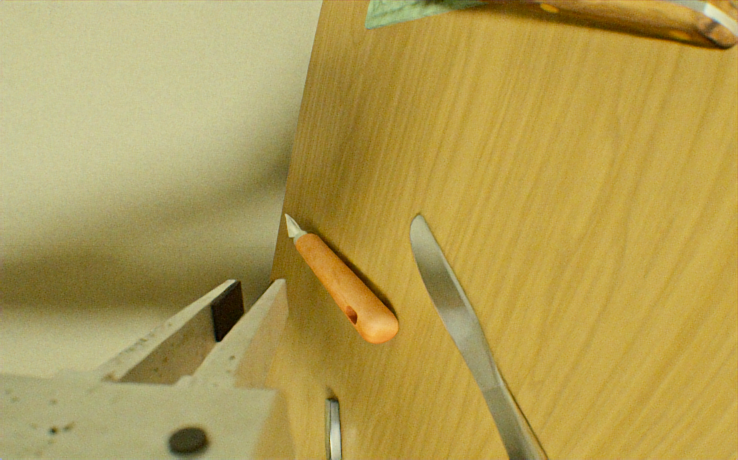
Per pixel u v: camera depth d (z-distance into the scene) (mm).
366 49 268
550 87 146
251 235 972
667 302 110
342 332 285
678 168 108
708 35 88
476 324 170
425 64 212
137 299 905
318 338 320
